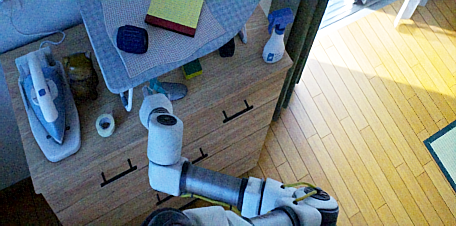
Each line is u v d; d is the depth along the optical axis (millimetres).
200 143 1512
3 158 1707
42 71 1184
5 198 1902
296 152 2180
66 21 1373
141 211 1683
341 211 2075
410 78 2474
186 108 1309
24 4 1243
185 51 1145
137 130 1258
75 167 1188
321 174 2145
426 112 2386
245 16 1223
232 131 1590
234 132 1608
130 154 1292
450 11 2744
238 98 1413
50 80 1175
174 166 916
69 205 1319
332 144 2225
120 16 1167
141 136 1252
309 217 777
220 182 903
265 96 1520
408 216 2108
